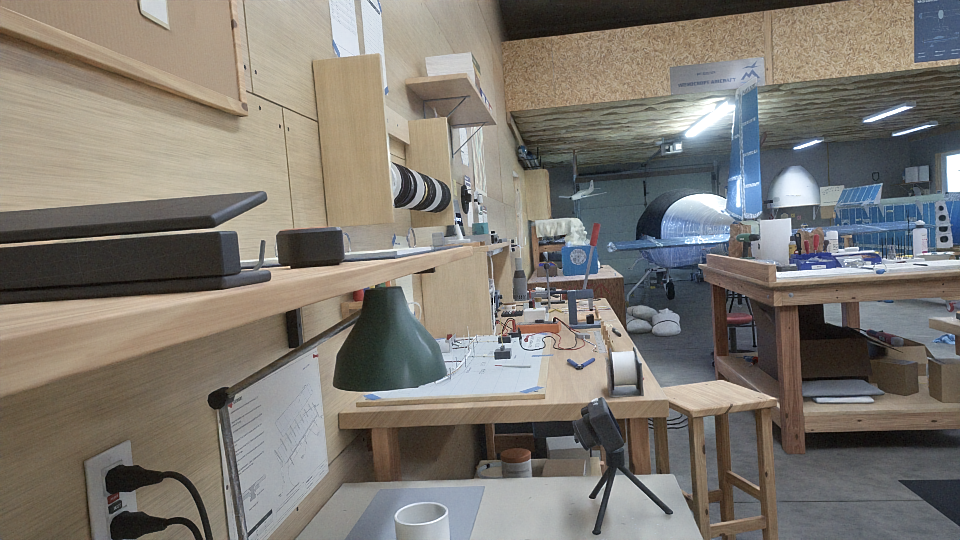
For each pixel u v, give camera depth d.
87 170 0.744
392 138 2.110
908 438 3.654
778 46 6.726
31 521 0.641
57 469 0.675
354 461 1.550
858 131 11.658
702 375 5.415
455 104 2.758
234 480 0.851
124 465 0.749
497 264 3.381
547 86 7.023
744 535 2.676
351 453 1.533
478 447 3.512
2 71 0.643
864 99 8.212
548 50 6.996
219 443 0.976
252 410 1.075
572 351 1.967
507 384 1.545
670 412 4.439
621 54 6.911
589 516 1.193
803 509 2.874
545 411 1.399
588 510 1.218
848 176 13.356
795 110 8.695
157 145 0.874
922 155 12.766
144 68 0.830
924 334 6.460
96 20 0.757
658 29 6.850
